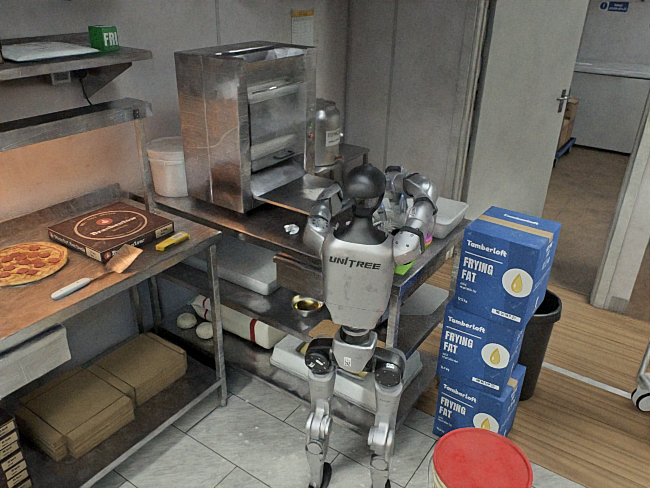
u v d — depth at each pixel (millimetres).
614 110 5954
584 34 6481
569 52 3726
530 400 2604
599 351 2949
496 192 3857
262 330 2579
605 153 6139
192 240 2066
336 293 1618
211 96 2082
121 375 2300
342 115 3847
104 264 1890
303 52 2274
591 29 6423
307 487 2146
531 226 1978
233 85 1999
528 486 1559
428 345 2965
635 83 5753
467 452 1673
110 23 2224
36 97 2060
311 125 2436
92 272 1840
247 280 2454
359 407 2315
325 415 1953
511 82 3493
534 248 1827
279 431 2400
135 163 2513
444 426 2347
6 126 1718
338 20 3501
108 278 1808
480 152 3582
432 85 3428
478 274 1984
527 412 2534
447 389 2265
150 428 2174
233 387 2642
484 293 1998
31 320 1590
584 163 5807
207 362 2802
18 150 2059
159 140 2501
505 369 2075
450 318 2118
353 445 2338
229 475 2189
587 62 6239
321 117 3147
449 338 2154
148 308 2827
